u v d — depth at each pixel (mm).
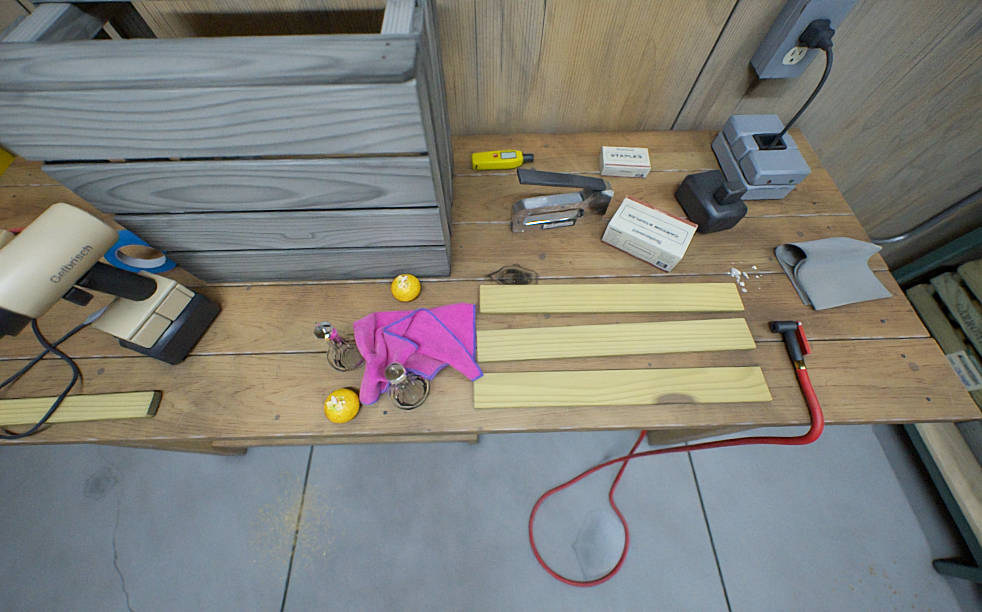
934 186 976
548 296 593
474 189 719
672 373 532
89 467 1318
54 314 599
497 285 604
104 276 439
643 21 606
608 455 1322
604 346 552
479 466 1309
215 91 321
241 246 529
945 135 827
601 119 770
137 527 1231
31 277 372
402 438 1175
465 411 521
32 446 1353
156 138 362
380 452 1333
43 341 569
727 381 526
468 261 640
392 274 611
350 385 539
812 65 678
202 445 1130
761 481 1279
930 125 802
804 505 1244
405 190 435
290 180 417
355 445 1345
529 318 588
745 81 703
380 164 399
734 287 598
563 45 637
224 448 1224
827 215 684
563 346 553
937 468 1158
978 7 598
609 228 618
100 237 415
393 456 1327
